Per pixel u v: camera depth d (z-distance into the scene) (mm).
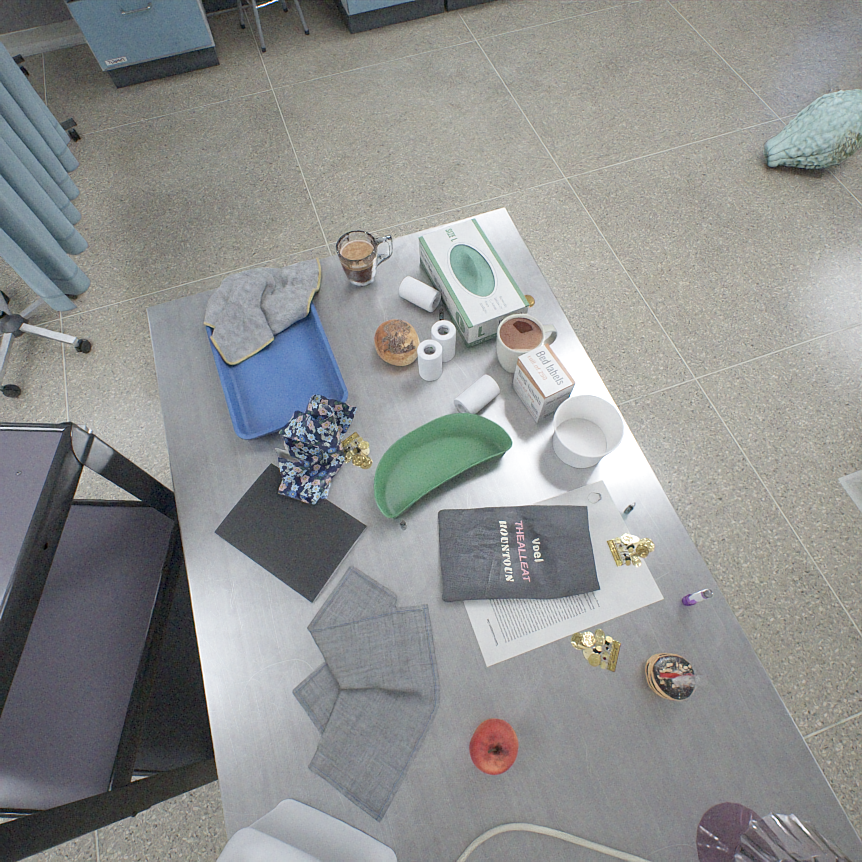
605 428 965
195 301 1137
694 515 1812
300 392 1034
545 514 898
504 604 864
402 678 804
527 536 906
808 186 2428
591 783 760
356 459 974
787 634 1650
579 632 844
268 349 1078
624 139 2588
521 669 824
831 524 1787
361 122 2688
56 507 789
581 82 2774
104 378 2099
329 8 3110
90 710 1006
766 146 2414
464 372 1047
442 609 864
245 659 840
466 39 2953
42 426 821
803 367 2039
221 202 2481
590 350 2095
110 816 928
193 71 2896
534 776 766
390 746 784
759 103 2671
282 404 1024
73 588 1101
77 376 2106
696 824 738
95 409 2042
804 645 1635
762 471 1870
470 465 920
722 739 779
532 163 2535
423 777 769
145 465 1940
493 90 2766
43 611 1084
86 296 2271
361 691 813
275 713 808
